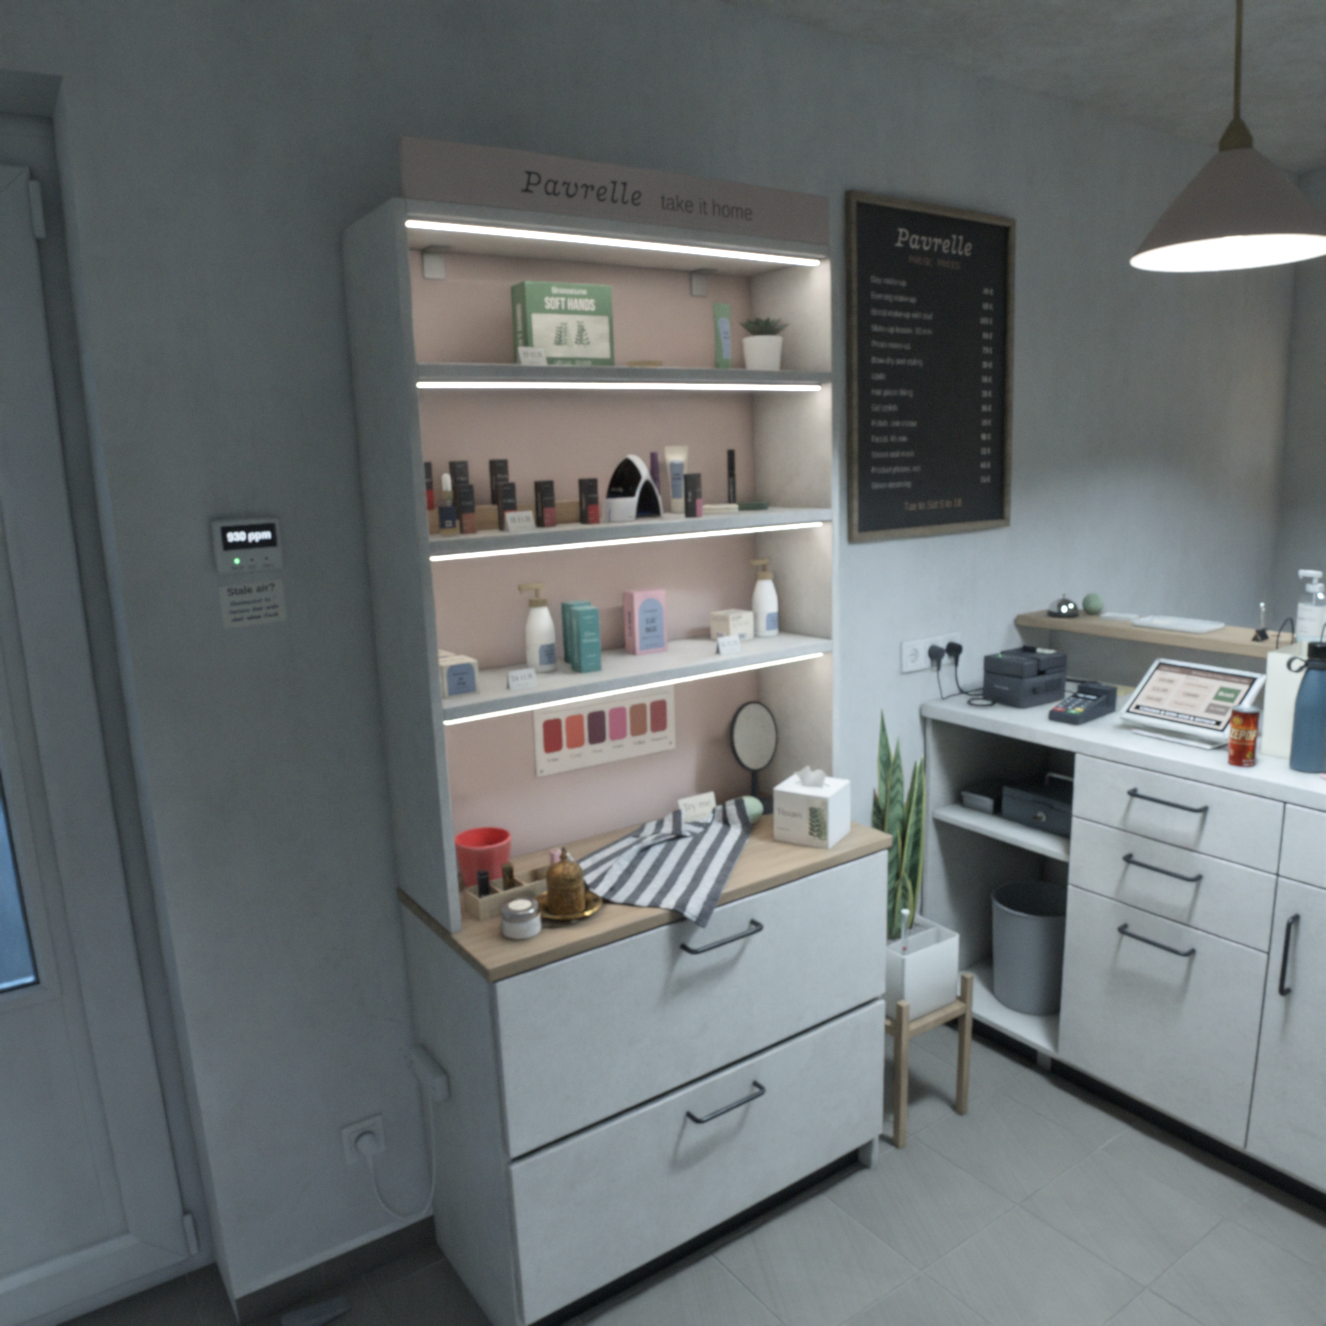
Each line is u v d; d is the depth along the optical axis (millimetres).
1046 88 2605
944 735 2738
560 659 2029
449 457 1853
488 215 1576
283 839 1802
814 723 2212
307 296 1689
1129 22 2183
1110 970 2325
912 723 2702
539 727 2038
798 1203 2169
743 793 2374
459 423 1854
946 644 2716
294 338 1688
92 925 1803
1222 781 2045
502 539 1672
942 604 2701
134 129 1506
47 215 1623
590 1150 1772
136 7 1480
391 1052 1981
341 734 1835
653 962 1790
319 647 1789
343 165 1689
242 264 1624
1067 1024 2445
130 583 1602
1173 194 3047
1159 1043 2243
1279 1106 2028
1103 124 2808
